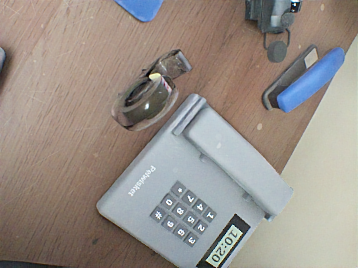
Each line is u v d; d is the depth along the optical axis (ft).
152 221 1.001
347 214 1.376
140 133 0.999
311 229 1.478
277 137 1.461
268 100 1.297
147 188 0.982
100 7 0.806
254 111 1.304
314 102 1.560
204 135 0.928
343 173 1.483
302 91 1.204
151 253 1.201
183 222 1.046
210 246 1.099
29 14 0.716
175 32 0.962
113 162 0.974
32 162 0.826
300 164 1.708
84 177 0.931
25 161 0.814
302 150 1.741
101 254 1.058
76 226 0.966
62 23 0.764
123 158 0.991
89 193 0.958
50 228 0.916
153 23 0.909
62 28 0.768
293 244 1.515
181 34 0.977
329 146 1.616
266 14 1.005
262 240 1.668
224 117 1.208
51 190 0.882
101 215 1.009
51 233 0.922
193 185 1.046
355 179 1.422
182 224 1.045
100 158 0.943
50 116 0.818
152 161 0.979
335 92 1.745
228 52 1.116
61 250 0.960
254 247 1.687
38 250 0.914
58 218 0.921
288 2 0.955
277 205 1.067
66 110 0.838
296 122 1.517
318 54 1.413
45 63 0.770
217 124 0.940
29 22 0.721
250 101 1.269
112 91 0.899
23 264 1.043
